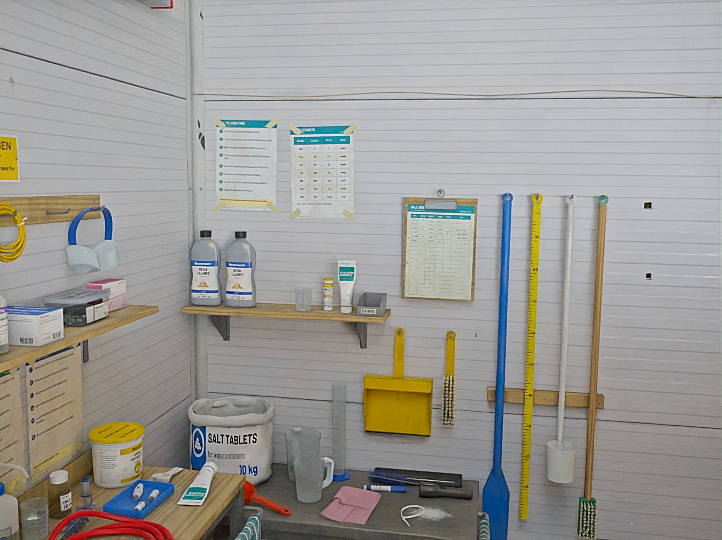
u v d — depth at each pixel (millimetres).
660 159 2100
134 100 1970
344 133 2259
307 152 2289
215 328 2422
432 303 2275
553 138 2148
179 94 2249
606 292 2173
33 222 1529
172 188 2224
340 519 2026
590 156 2134
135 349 2027
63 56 1639
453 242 2207
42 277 1592
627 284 2159
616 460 2228
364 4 2202
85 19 1722
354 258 2304
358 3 2205
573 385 2225
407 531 1968
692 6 2035
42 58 1564
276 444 2432
